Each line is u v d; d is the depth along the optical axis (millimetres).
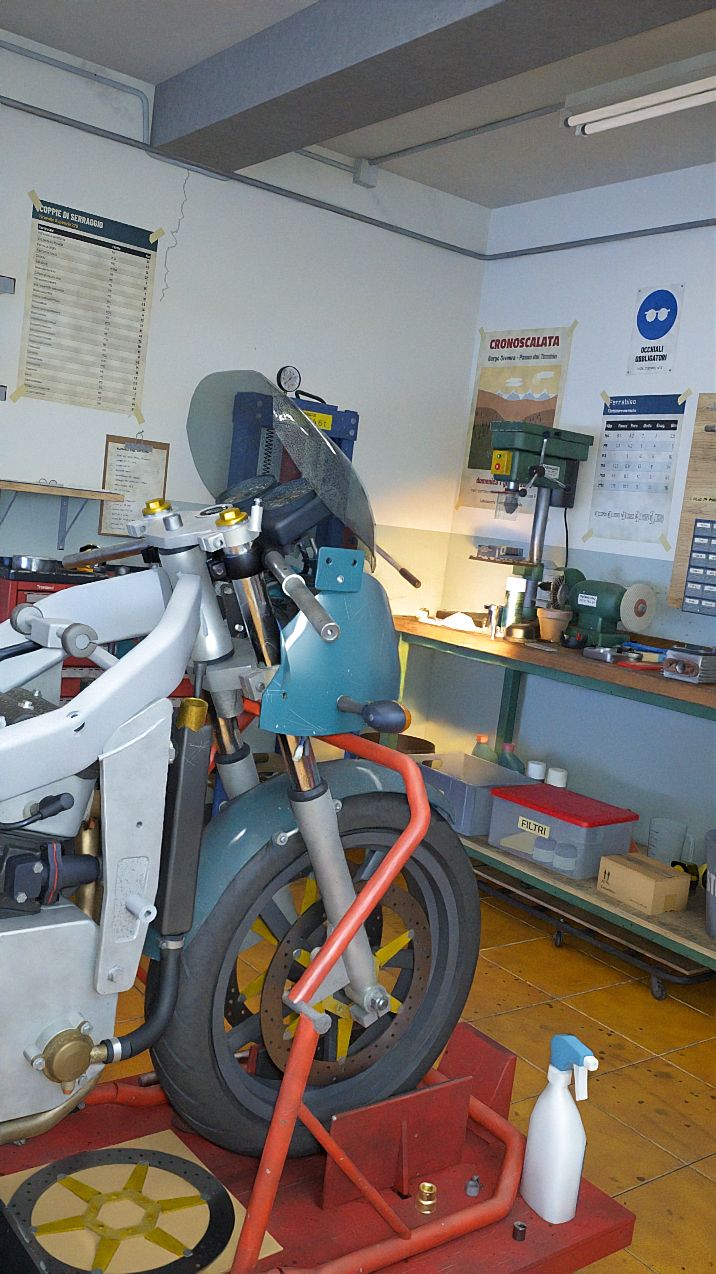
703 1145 2328
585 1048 1664
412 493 4415
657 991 3041
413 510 4432
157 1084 1874
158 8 2953
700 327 3623
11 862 1229
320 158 3892
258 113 3083
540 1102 1706
